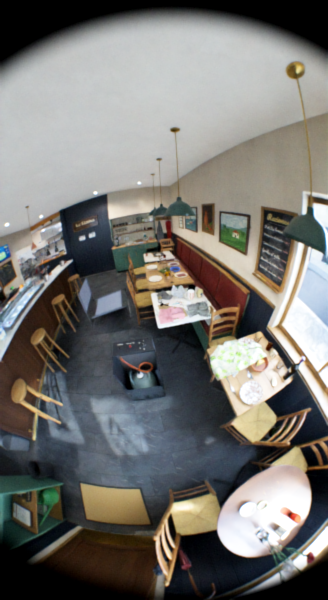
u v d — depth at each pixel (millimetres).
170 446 967
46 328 1938
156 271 2622
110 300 2838
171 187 3525
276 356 1054
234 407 766
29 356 1248
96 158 862
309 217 305
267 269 1163
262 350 1138
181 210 1061
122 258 4304
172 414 1325
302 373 737
